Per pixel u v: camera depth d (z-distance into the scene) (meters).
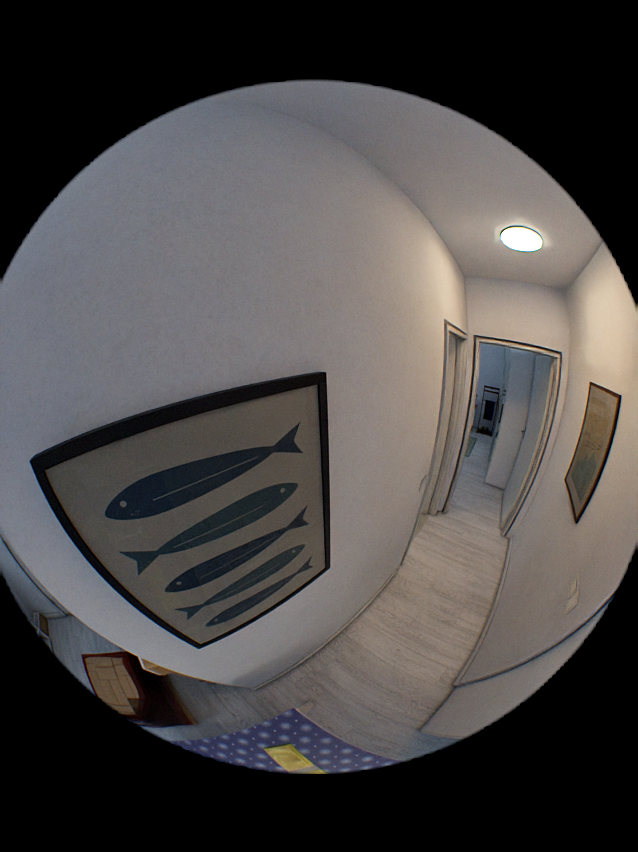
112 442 0.175
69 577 0.112
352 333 0.443
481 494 2.366
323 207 0.294
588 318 0.340
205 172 0.128
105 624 0.140
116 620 0.165
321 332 0.383
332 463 0.499
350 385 0.478
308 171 0.231
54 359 0.105
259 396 0.306
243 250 0.238
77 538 0.133
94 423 0.166
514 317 1.131
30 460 0.081
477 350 1.525
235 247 0.229
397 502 0.933
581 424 0.589
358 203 0.348
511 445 2.143
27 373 0.072
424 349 0.762
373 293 0.464
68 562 0.119
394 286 0.525
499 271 0.954
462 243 0.784
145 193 0.093
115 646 0.489
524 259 0.593
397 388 0.647
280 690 0.643
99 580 0.161
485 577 1.247
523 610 0.465
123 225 0.103
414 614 1.166
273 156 0.171
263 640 0.509
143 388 0.208
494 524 1.813
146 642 0.206
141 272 0.157
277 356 0.334
